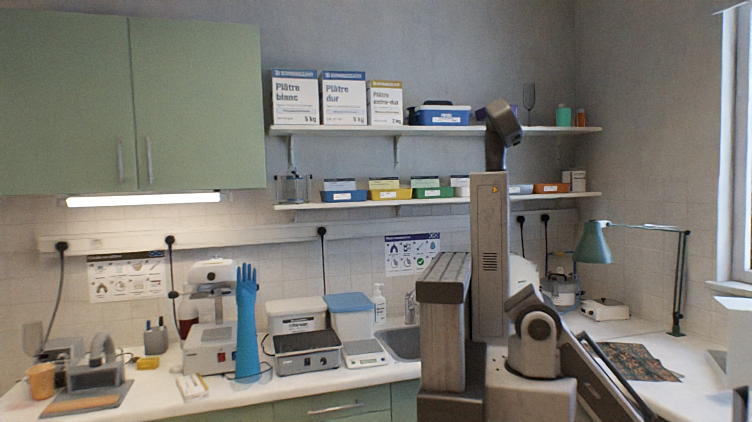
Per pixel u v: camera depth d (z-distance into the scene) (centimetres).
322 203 190.9
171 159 163.1
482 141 234.8
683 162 188.6
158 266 194.3
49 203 182.0
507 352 126.4
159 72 160.5
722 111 172.7
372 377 158.5
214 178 167.5
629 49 212.3
